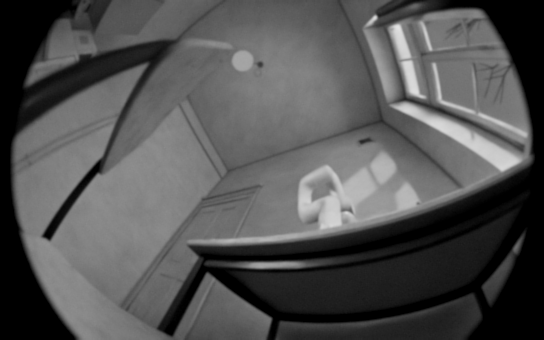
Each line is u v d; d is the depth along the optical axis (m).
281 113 2.812
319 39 2.092
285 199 1.815
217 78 2.735
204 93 2.925
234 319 0.804
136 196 1.744
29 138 0.621
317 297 0.483
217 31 2.305
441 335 0.282
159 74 0.137
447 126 0.932
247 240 0.398
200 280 0.411
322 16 1.898
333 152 2.278
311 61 2.290
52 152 0.866
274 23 2.100
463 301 0.327
